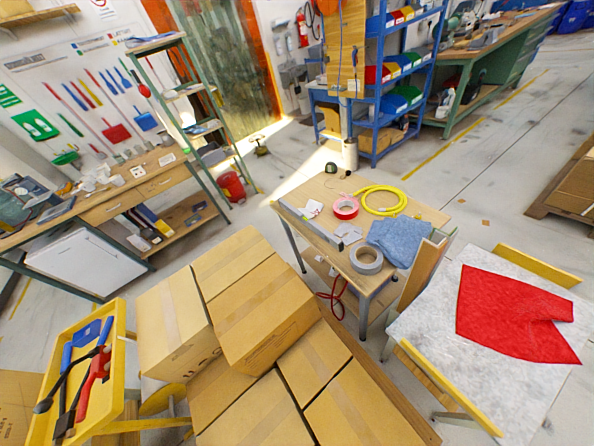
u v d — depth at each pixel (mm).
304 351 905
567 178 1271
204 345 861
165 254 2226
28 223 1488
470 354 558
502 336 564
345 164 2452
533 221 1500
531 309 566
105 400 675
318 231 849
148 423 819
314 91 2583
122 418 1032
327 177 1164
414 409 894
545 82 2852
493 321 592
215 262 1028
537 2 2475
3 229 1399
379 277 688
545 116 2324
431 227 751
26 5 1900
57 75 2362
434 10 1721
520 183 1763
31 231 1379
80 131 2691
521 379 504
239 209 2481
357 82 1905
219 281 939
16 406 724
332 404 763
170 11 5969
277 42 3433
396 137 2417
